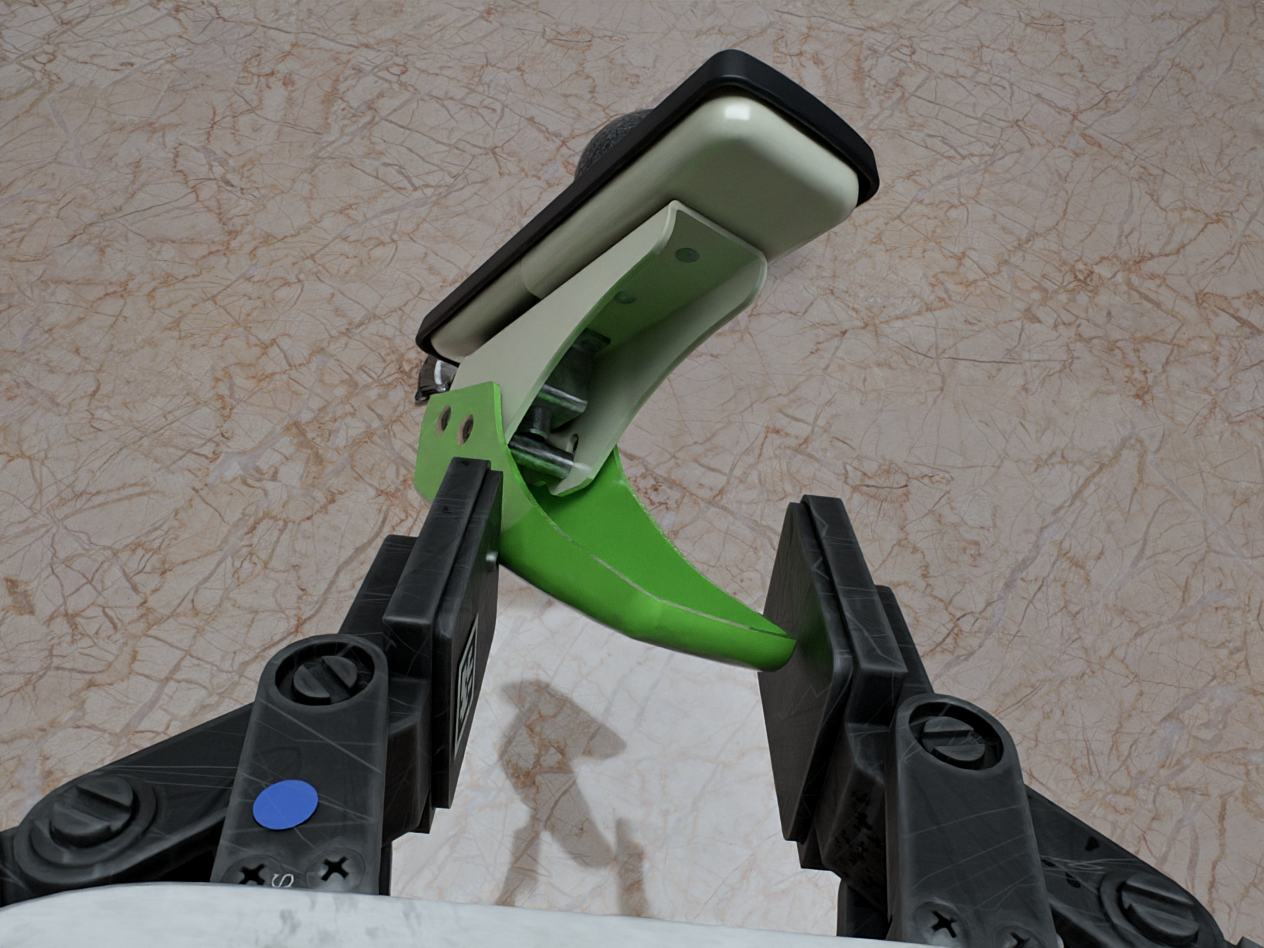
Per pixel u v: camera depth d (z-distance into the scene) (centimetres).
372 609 10.5
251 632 32.3
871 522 36.5
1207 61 52.4
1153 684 34.2
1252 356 42.2
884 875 9.3
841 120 12.8
